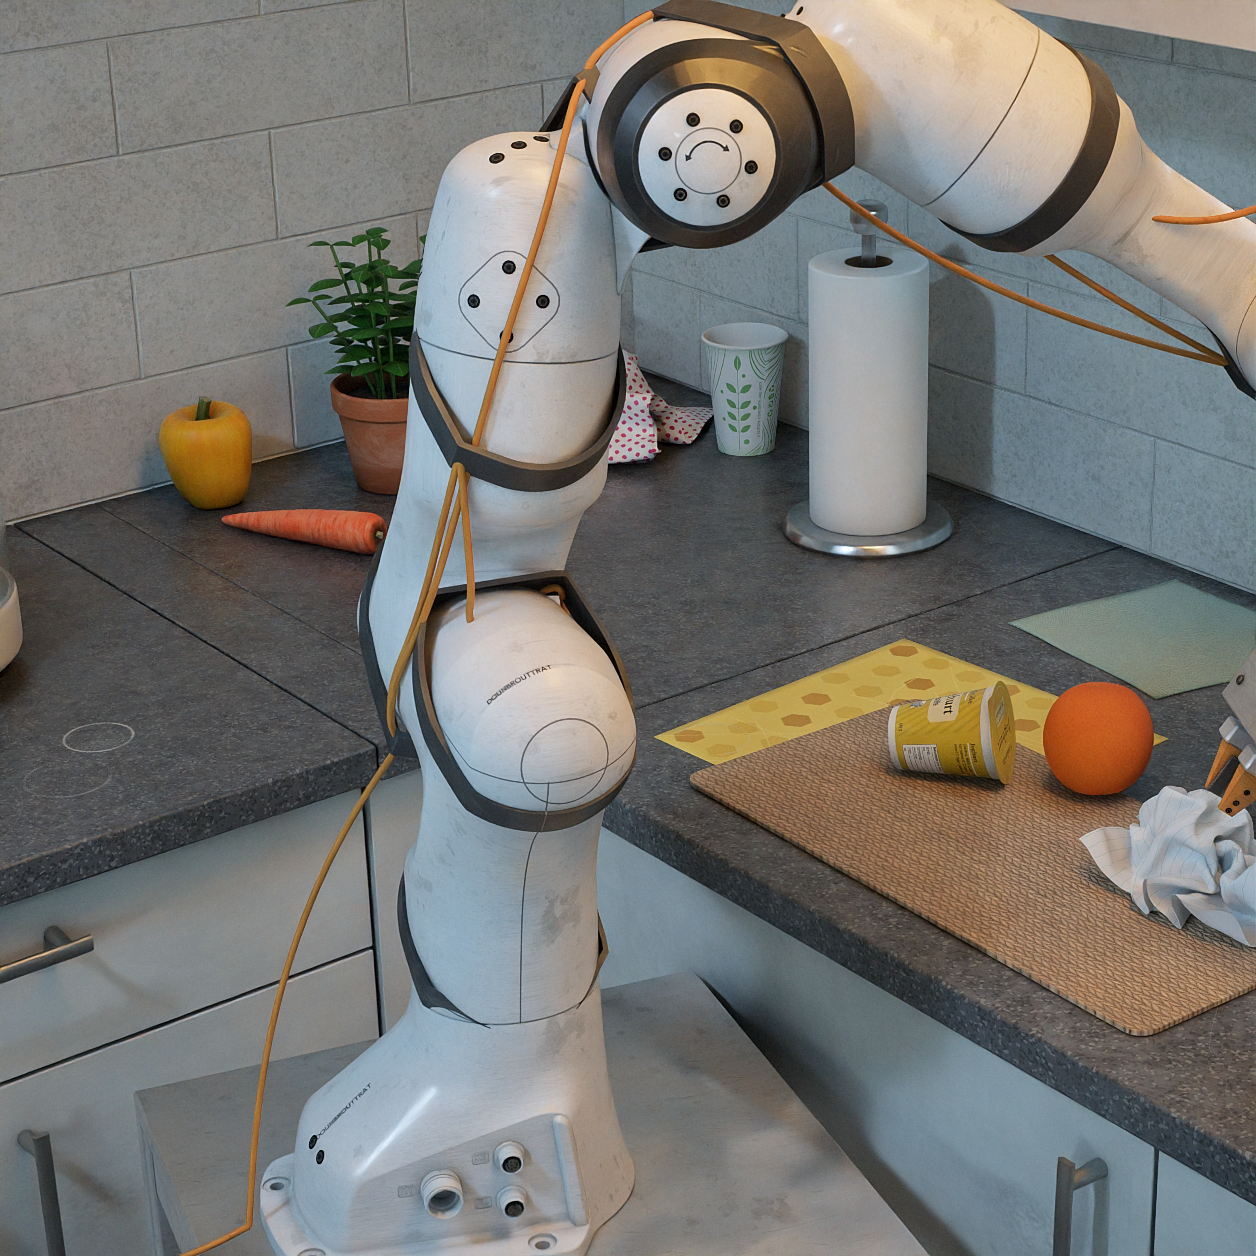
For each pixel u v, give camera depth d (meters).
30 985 1.908
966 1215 1.732
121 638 2.201
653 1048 1.804
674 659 2.129
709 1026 1.828
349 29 2.517
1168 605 2.197
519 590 1.516
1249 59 2.079
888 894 1.758
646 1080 1.768
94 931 1.927
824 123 1.367
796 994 1.823
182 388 2.521
